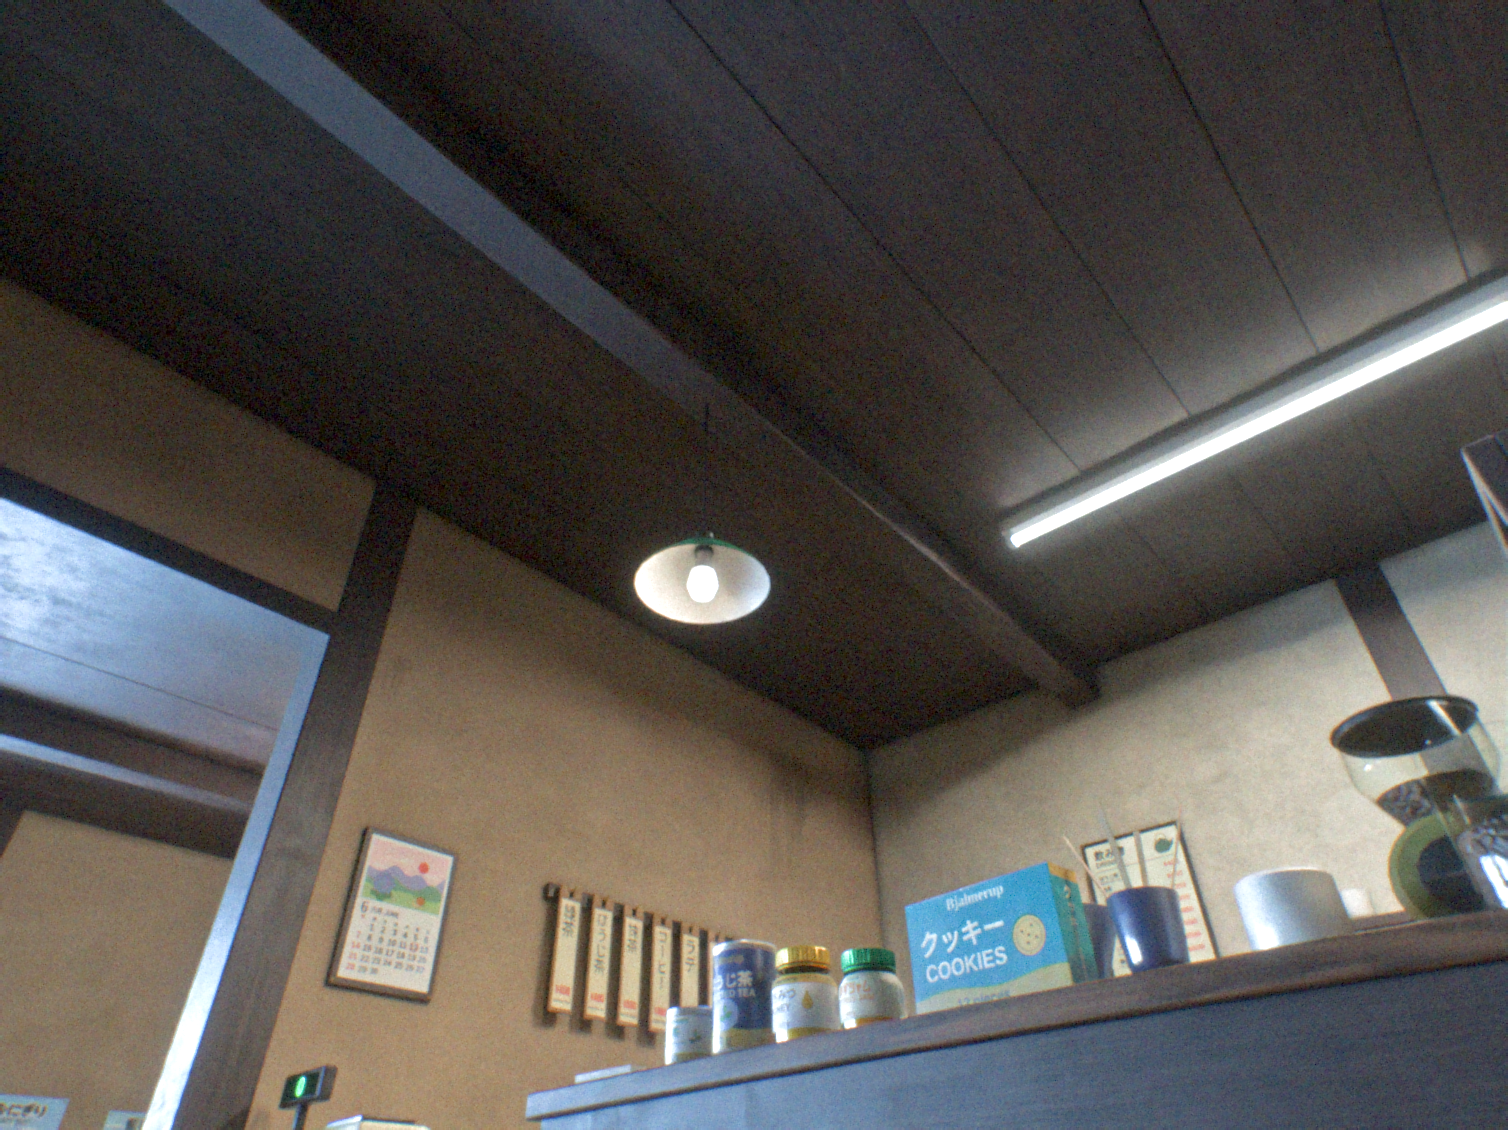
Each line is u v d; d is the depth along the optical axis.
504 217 1.805
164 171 1.868
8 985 3.933
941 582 2.774
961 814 3.512
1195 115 1.811
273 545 2.262
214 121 1.788
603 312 1.983
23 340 2.027
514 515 2.696
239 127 1.797
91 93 1.748
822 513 2.514
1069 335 2.222
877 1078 0.850
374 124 1.662
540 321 2.158
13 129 1.803
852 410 2.397
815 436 2.420
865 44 1.695
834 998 0.983
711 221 1.963
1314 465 2.595
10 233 1.971
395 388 2.313
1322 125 1.837
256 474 2.306
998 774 3.485
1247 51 1.724
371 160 1.713
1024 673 3.456
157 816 4.310
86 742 3.574
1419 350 2.194
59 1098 3.913
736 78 1.743
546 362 2.253
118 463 2.067
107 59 1.702
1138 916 0.786
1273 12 1.674
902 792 3.733
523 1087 2.184
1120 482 2.570
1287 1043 0.663
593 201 1.926
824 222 1.970
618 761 2.832
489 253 1.867
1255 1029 0.679
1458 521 2.804
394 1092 1.966
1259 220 1.995
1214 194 1.942
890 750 3.867
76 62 1.706
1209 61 1.736
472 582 2.684
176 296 2.093
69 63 1.708
